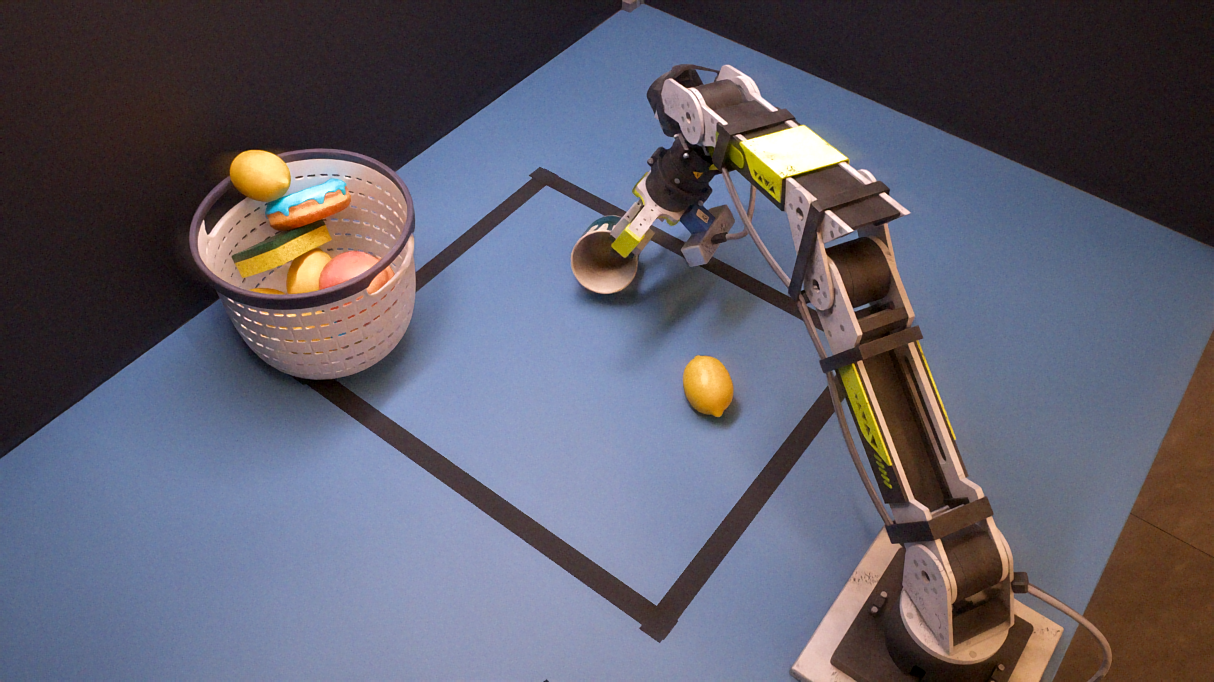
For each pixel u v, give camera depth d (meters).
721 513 1.040
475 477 1.060
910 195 1.373
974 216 1.349
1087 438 1.116
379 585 0.976
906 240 1.315
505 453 1.080
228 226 1.104
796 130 0.926
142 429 1.086
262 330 1.032
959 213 1.352
